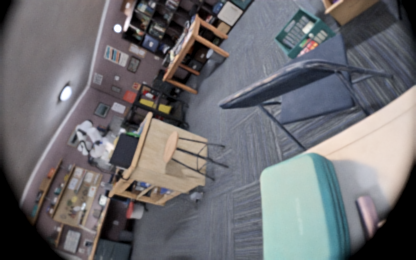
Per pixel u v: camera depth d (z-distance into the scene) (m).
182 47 3.138
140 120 5.762
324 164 0.313
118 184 2.176
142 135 2.031
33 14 1.702
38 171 3.605
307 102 0.800
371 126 0.308
